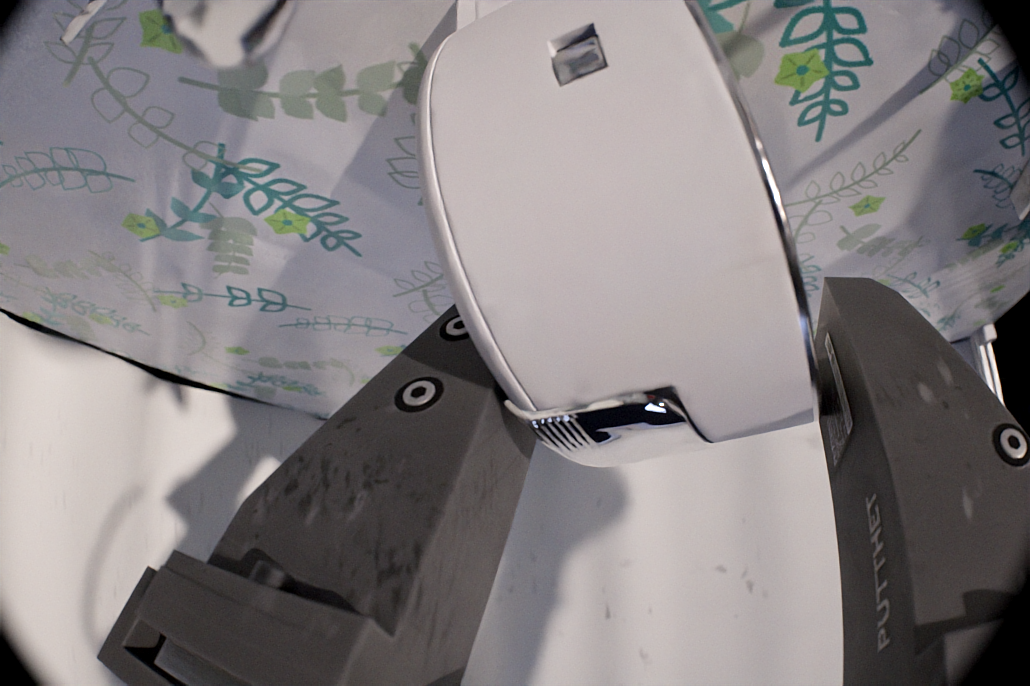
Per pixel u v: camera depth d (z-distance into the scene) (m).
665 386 0.072
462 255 0.071
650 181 0.057
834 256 0.235
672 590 0.499
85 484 0.280
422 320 0.294
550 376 0.074
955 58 0.099
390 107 0.140
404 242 0.214
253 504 0.071
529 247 0.066
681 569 0.504
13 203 0.142
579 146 0.060
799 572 0.432
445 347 0.093
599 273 0.063
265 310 0.269
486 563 0.077
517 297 0.069
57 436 0.267
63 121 0.114
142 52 0.101
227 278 0.230
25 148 0.117
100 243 0.185
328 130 0.146
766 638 0.427
